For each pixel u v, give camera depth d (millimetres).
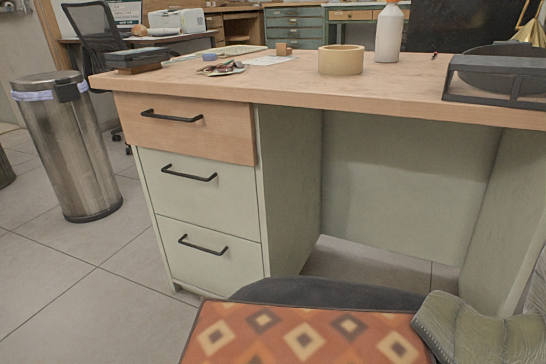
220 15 2904
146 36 2122
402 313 464
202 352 399
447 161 967
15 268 1257
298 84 581
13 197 1752
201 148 737
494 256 740
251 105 642
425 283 1127
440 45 1331
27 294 1137
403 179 1050
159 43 1943
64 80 1259
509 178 731
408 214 1098
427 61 765
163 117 692
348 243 1330
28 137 2612
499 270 684
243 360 389
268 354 388
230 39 3349
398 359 378
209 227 881
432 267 1193
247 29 3607
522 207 612
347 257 1257
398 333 413
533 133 623
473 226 1021
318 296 505
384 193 1101
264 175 729
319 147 1083
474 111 441
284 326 422
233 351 396
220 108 665
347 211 1197
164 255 1039
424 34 1338
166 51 784
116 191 1604
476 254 925
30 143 2487
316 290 515
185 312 1051
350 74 641
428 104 462
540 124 416
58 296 1126
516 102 416
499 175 824
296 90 541
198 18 2221
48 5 2137
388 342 398
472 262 958
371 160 1068
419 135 967
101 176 1494
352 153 1085
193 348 408
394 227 1143
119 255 1307
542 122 414
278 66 761
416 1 1298
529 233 554
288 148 834
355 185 1135
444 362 394
